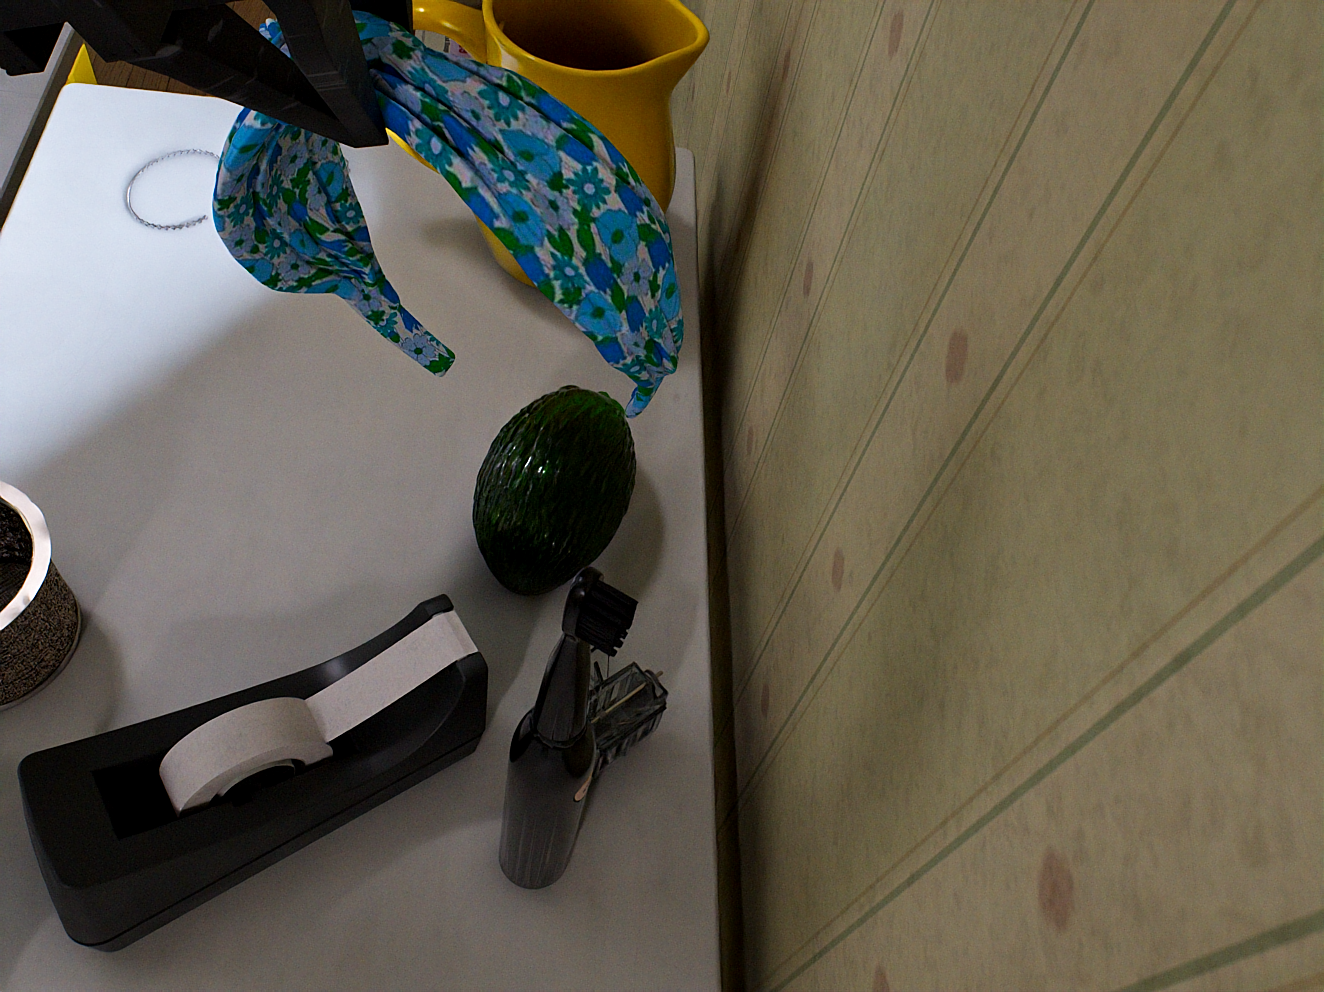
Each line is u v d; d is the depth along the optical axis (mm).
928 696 292
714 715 582
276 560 504
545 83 495
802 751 409
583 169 313
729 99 677
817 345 430
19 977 404
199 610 486
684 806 470
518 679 489
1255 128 175
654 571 527
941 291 304
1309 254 161
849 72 413
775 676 458
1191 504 184
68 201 597
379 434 546
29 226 585
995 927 244
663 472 557
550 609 509
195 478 520
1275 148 170
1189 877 178
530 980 426
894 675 319
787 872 417
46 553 426
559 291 314
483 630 499
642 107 518
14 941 410
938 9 322
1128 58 215
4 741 446
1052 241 241
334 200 404
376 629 493
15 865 423
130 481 515
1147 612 195
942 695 283
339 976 418
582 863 452
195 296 575
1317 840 151
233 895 428
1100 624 210
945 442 293
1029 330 249
